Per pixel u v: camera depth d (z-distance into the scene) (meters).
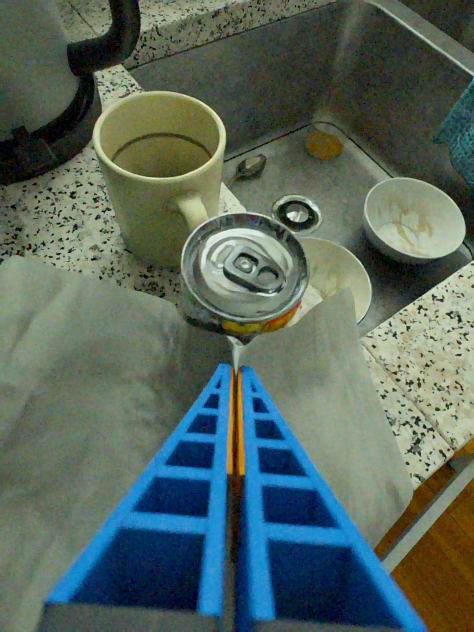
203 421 0.104
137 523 0.064
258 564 0.058
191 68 0.529
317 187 0.693
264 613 0.050
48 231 0.320
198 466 0.092
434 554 1.044
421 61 0.580
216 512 0.067
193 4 0.484
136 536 0.063
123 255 0.315
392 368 0.288
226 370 0.136
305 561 0.064
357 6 0.602
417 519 0.964
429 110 0.603
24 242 0.314
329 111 0.745
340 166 0.719
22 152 0.302
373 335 0.299
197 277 0.158
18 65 0.286
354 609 0.061
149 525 0.064
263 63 0.592
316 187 0.692
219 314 0.148
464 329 0.307
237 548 0.082
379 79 0.647
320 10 0.580
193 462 0.091
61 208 0.331
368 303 0.516
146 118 0.273
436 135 0.606
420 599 0.997
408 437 0.267
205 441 0.090
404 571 1.022
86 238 0.320
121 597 0.067
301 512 0.078
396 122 0.657
